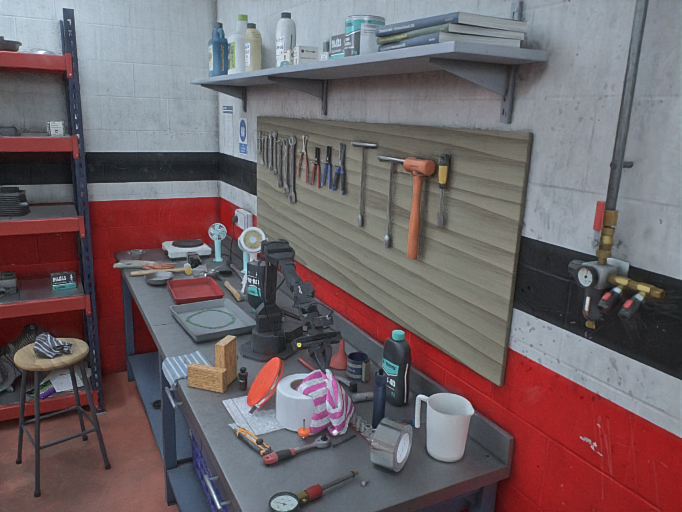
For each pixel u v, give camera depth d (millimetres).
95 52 3239
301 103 2472
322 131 2273
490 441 1512
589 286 1109
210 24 3497
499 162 1401
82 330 3565
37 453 2512
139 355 3591
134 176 3496
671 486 1084
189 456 2569
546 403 1350
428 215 1683
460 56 1203
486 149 1439
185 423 2836
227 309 2525
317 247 2409
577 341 1254
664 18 1022
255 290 2448
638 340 1121
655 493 1115
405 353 1701
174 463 2478
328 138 2231
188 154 3619
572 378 1274
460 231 1557
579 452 1274
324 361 1647
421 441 1560
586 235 1210
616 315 1160
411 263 1784
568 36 1209
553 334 1313
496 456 1495
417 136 1699
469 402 1491
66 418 3169
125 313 3509
